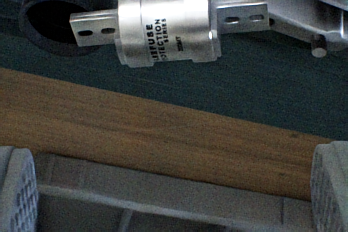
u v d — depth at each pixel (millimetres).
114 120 406
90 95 389
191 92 373
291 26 314
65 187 423
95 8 255
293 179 438
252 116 385
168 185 442
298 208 450
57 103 398
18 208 165
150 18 242
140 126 408
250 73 356
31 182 178
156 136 415
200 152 423
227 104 378
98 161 442
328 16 277
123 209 480
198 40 241
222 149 419
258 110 380
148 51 247
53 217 499
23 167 172
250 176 439
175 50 246
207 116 394
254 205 446
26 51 360
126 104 393
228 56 348
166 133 411
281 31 318
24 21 265
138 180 440
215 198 443
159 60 252
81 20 252
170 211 429
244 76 359
